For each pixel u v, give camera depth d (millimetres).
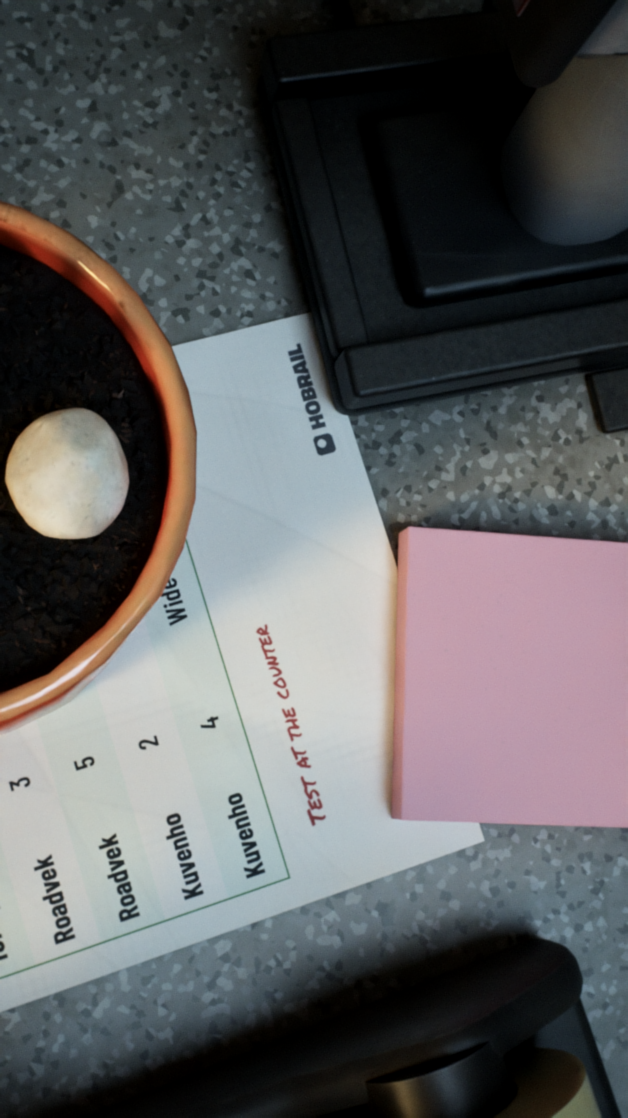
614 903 357
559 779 347
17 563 240
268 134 365
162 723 339
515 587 353
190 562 347
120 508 238
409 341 342
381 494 362
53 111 360
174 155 365
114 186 361
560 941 352
